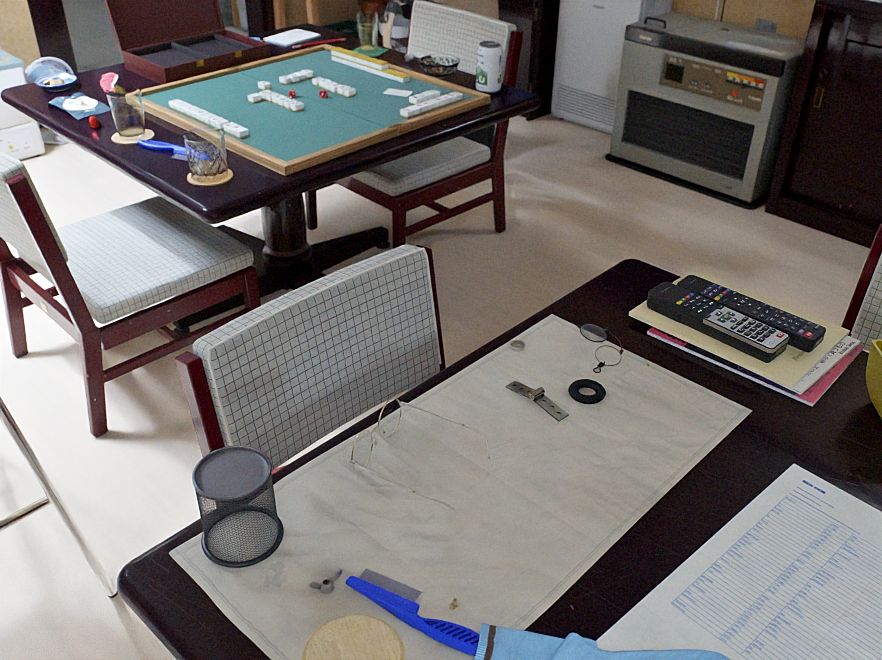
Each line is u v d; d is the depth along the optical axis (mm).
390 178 2432
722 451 1093
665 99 3086
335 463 1065
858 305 1549
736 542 966
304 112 2063
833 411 1163
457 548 953
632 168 3283
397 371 1401
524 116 3741
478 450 1087
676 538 971
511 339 1296
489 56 2158
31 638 1528
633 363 1247
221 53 2401
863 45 2599
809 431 1127
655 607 891
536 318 1345
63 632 1539
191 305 2009
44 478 1416
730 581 920
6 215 1727
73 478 1863
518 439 1106
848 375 1231
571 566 934
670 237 2829
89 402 1920
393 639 732
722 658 839
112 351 2257
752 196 2995
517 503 1011
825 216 2844
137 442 1963
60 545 1707
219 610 882
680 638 860
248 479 902
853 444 1107
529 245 2771
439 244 2769
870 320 1528
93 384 1905
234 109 2076
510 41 2515
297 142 1904
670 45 2990
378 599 883
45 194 3043
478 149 2620
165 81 2240
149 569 925
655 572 930
